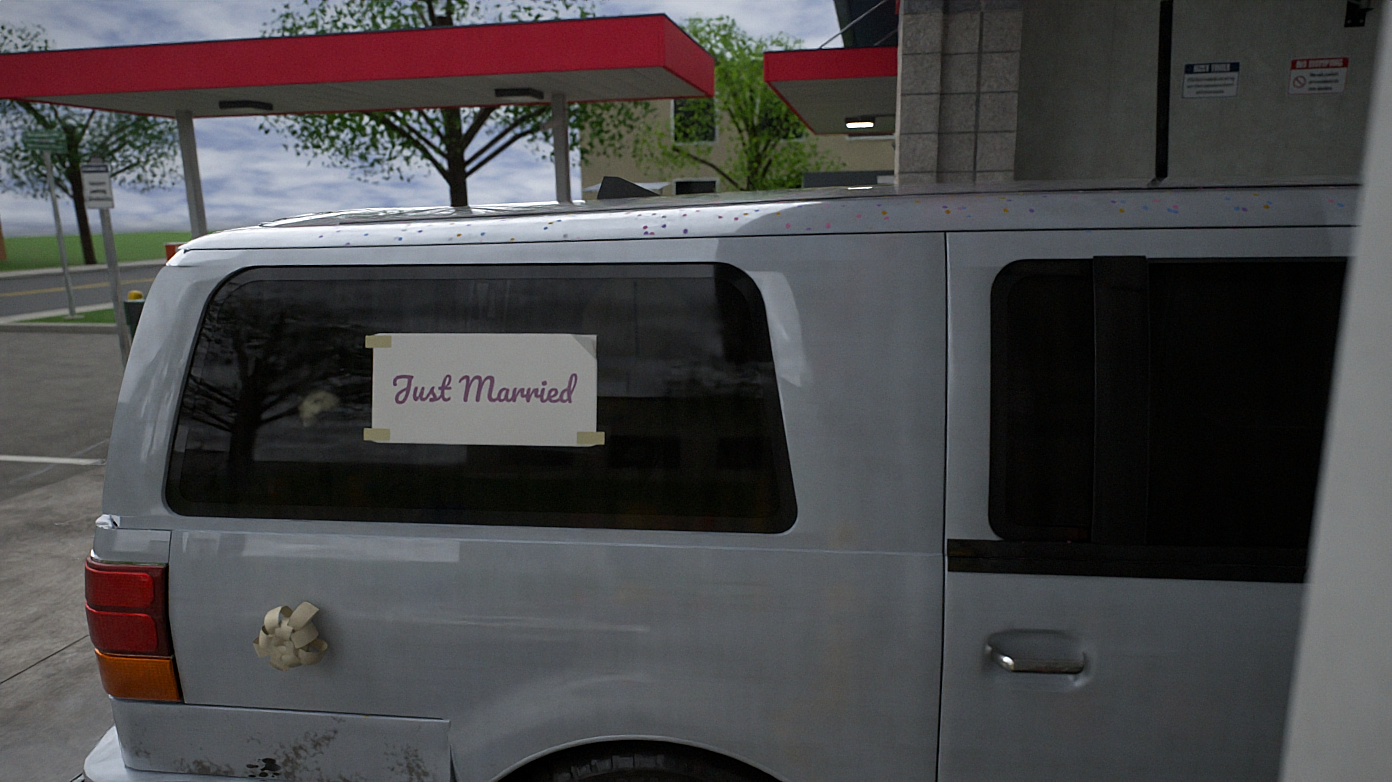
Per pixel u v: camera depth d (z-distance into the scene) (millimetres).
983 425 1455
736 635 1522
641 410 1539
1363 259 457
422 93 7073
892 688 1506
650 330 1540
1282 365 1411
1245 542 1430
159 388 1640
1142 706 1456
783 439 1509
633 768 1627
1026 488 1462
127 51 6521
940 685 1501
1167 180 1781
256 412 1628
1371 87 4854
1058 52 5122
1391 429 429
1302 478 1410
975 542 1465
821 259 1505
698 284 1537
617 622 1546
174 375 1637
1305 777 504
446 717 1629
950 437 1462
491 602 1572
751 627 1517
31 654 3652
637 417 1540
